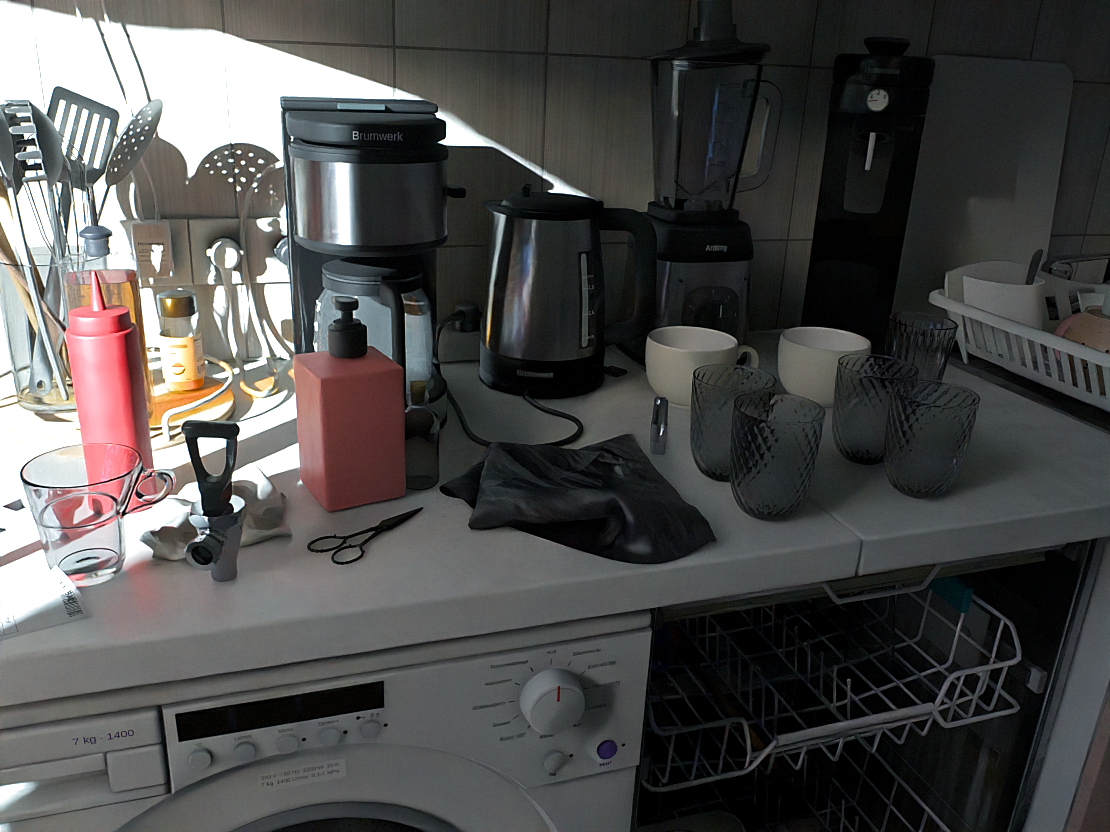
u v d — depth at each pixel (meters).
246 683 0.705
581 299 1.112
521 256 1.094
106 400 0.778
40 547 0.761
